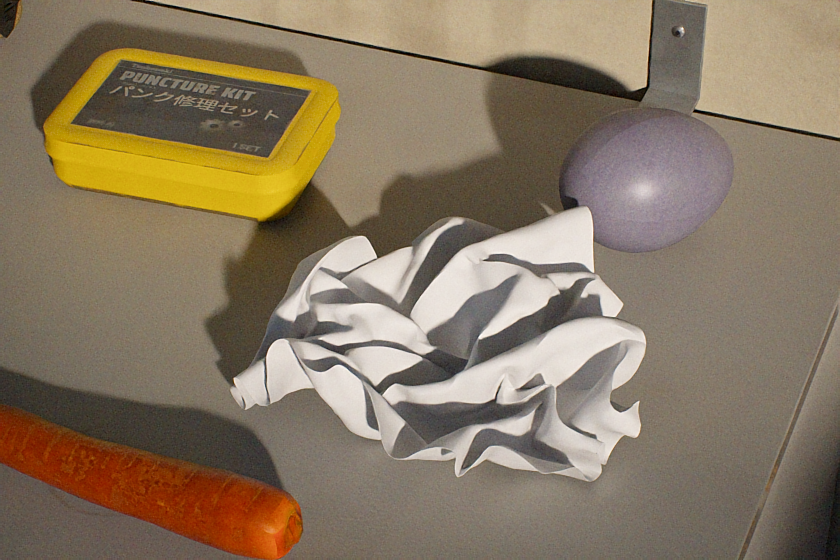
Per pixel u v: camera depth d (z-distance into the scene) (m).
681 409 0.826
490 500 0.786
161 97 0.946
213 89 0.951
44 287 0.888
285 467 0.801
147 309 0.876
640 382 0.838
